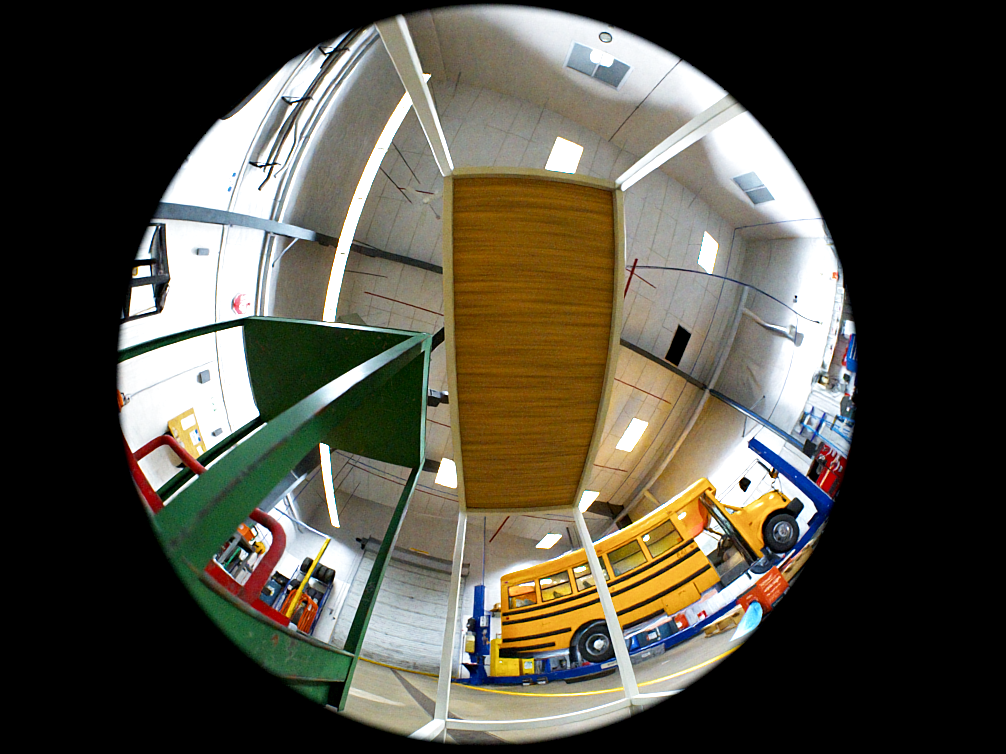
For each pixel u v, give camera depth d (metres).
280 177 2.232
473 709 0.399
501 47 2.069
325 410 0.190
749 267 4.824
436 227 5.751
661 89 1.769
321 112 1.873
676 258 5.803
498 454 0.685
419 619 5.041
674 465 7.146
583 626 2.459
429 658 3.728
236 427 3.186
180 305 1.361
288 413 0.161
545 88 3.371
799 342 2.837
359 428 0.673
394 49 0.072
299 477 5.242
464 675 3.393
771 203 2.374
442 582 6.799
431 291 6.438
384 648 3.586
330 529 7.080
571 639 2.260
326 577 4.694
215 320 2.156
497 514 0.754
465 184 0.438
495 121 4.467
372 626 4.173
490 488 0.737
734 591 2.216
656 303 6.431
